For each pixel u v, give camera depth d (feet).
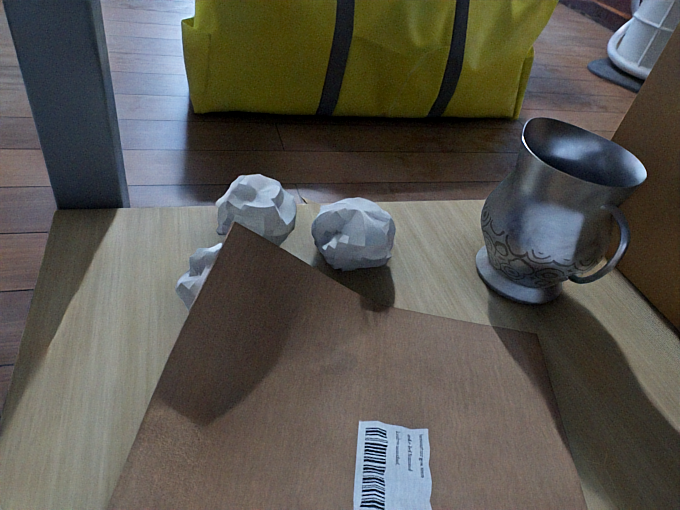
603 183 1.483
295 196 2.839
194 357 1.108
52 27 1.243
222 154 3.057
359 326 1.344
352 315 1.354
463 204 1.951
